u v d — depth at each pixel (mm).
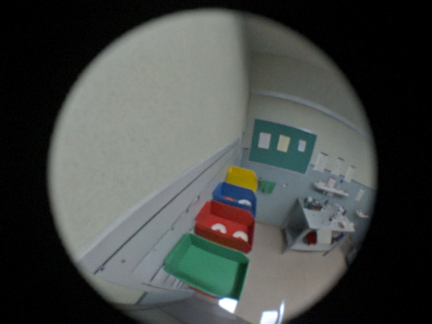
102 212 61
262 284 841
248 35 453
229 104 371
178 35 60
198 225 246
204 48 118
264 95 1023
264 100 1058
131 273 76
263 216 1796
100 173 59
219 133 337
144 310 62
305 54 386
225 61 222
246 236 279
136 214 94
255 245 1470
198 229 255
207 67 157
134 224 91
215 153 310
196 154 225
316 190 1185
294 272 867
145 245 107
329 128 781
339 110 577
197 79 146
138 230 96
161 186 139
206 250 231
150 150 112
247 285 866
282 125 1095
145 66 59
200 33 84
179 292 257
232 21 134
